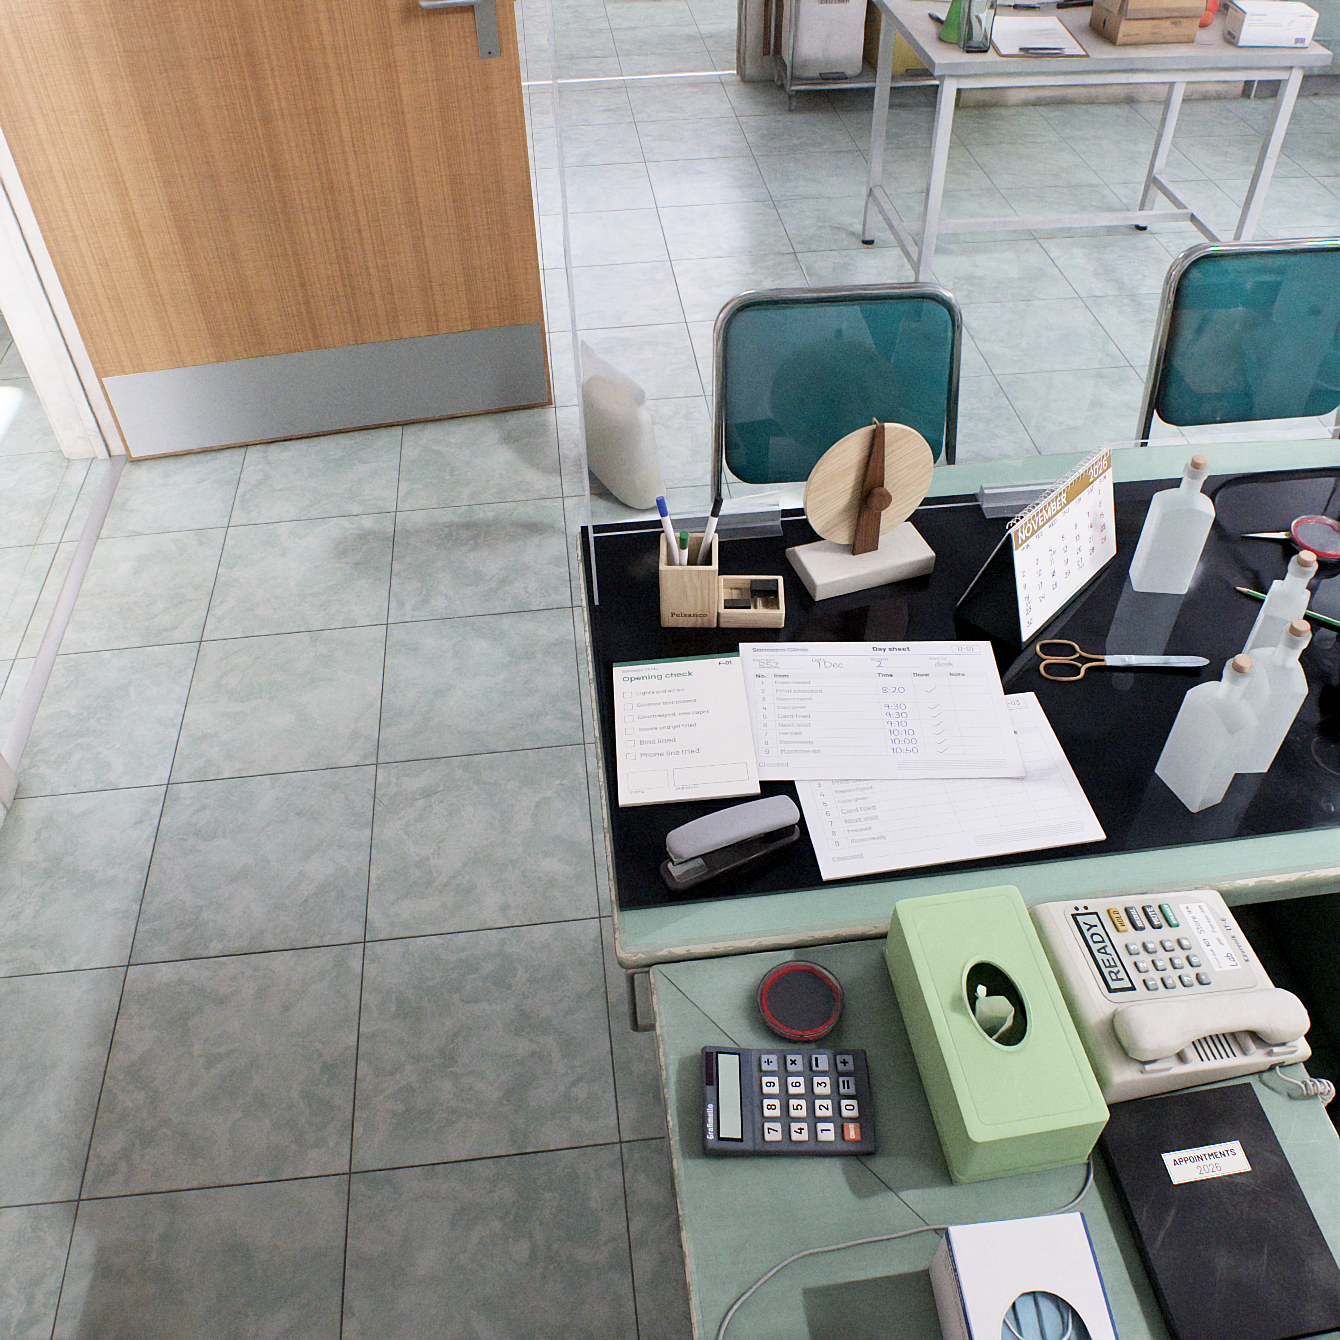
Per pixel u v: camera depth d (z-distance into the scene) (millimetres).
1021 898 1082
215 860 2121
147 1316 1580
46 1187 1704
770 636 1422
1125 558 1517
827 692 1348
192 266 2676
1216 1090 1017
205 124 2469
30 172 2456
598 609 1459
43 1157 1736
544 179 4188
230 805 2210
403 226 2718
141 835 2162
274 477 2940
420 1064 1843
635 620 1444
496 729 2337
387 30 2418
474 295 2875
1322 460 1680
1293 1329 879
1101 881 1179
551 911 2040
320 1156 1740
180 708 2387
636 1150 1744
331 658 2483
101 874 2101
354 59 2444
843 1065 1043
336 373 2940
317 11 2364
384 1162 1733
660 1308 1588
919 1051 1044
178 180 2537
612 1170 1723
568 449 3004
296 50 2407
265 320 2805
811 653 1393
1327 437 3019
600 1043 1866
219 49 2374
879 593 1474
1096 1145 1002
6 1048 1862
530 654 2484
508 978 1949
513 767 2268
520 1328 1571
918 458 1413
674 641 1418
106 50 2327
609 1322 1576
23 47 2289
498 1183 1711
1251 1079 1041
